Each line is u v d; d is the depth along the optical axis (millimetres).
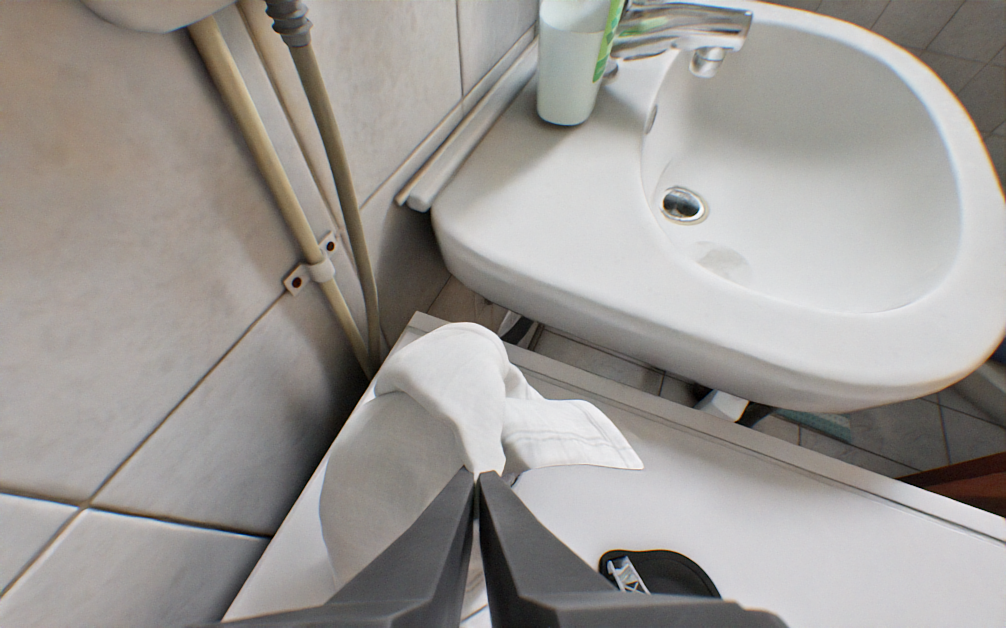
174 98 123
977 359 222
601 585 65
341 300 227
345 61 181
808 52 456
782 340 221
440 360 138
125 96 112
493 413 118
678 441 230
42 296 111
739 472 222
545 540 78
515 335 730
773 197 440
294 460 257
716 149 485
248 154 153
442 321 267
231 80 129
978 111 1130
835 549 203
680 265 248
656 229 265
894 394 211
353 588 64
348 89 188
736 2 476
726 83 489
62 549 141
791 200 430
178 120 127
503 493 96
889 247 333
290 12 120
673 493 214
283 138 164
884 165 390
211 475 194
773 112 483
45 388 119
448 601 76
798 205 422
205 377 172
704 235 420
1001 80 1066
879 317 234
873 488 221
